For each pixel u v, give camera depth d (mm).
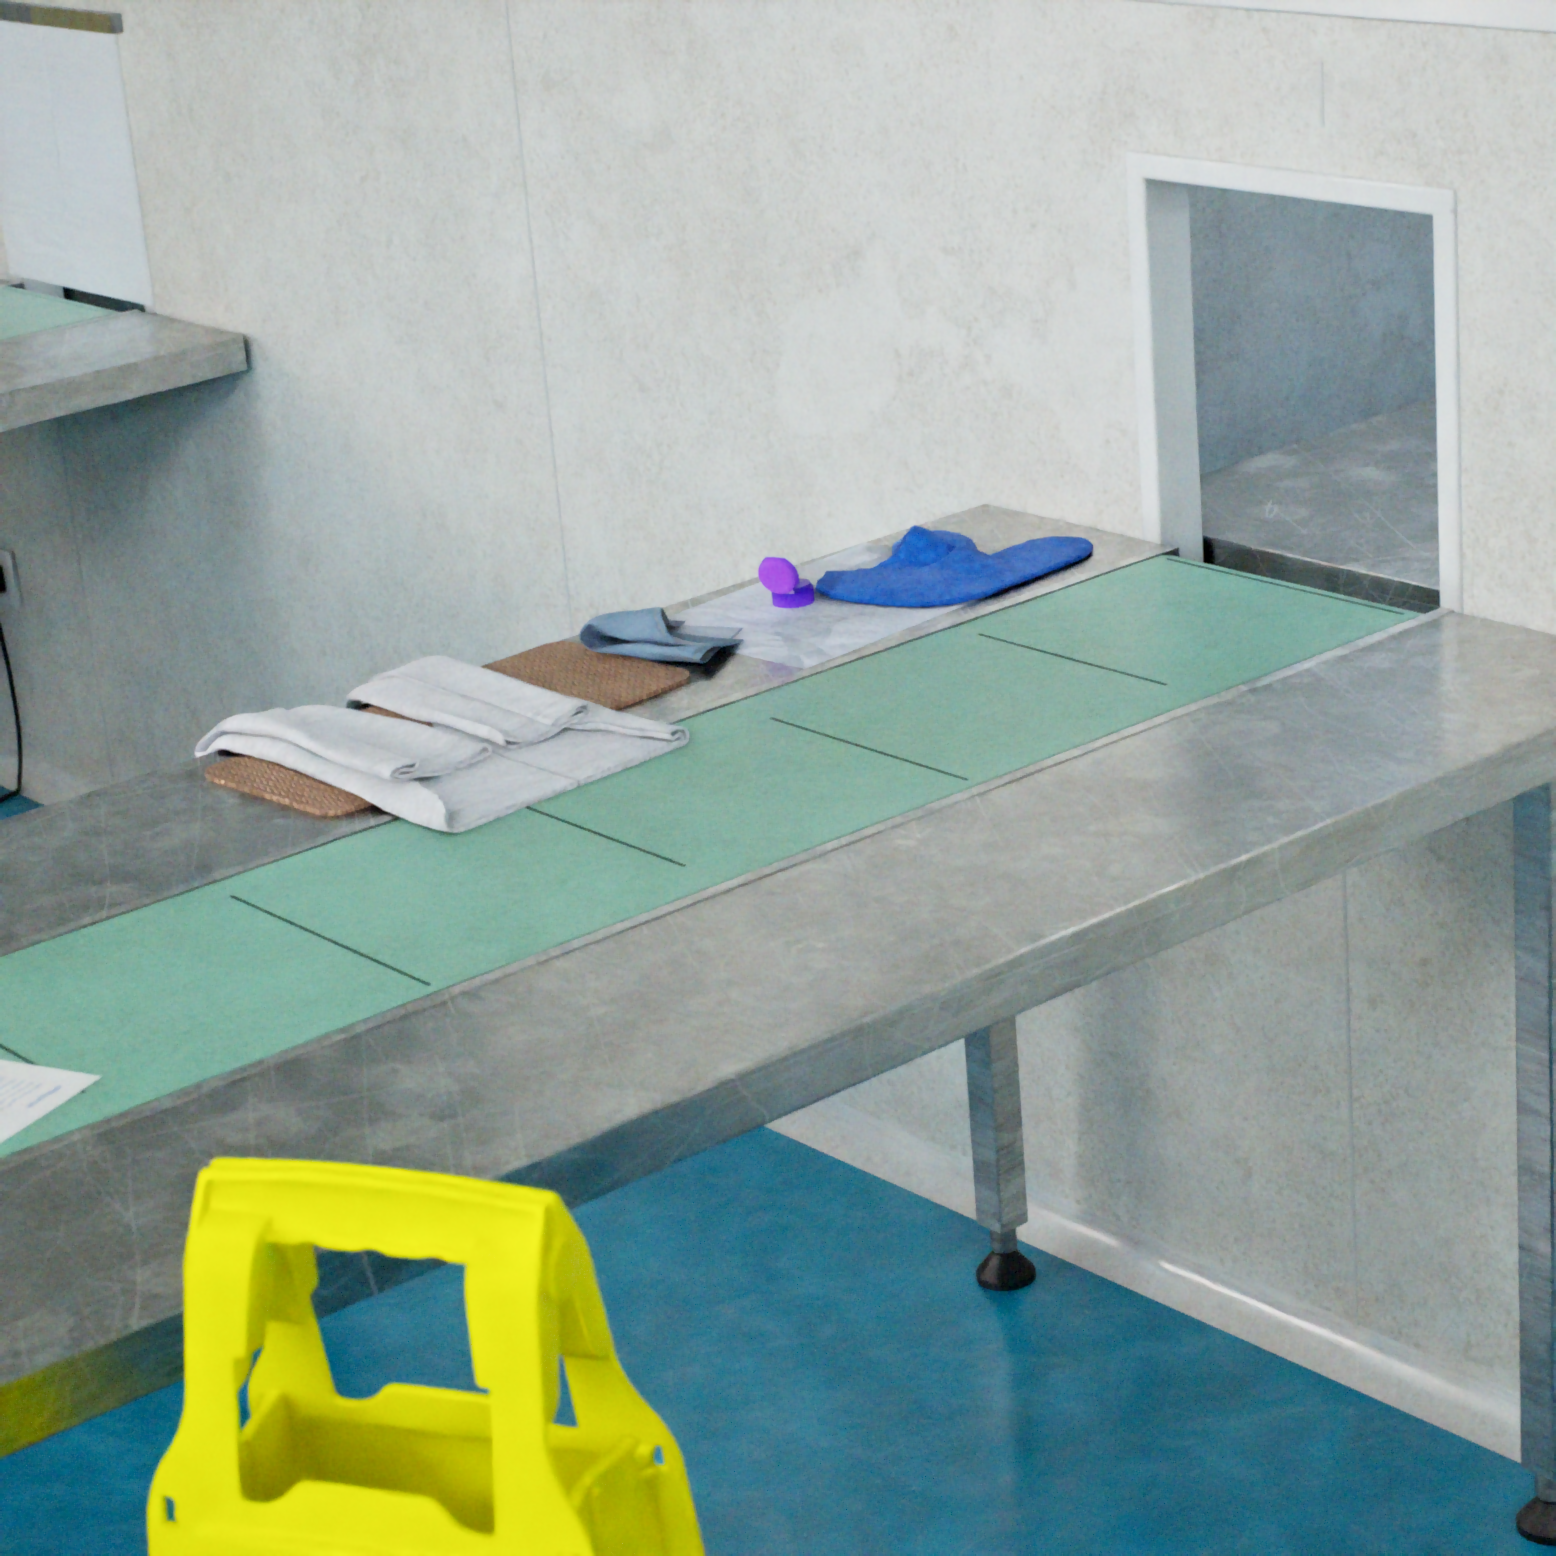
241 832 2770
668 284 3757
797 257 3581
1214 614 3078
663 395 3818
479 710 2947
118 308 4807
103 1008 2465
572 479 3993
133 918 2619
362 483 4338
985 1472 3271
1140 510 3302
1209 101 3092
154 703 4917
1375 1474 3214
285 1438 1886
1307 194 3030
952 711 2898
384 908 2597
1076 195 3250
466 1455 1874
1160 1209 3563
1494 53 2842
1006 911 2495
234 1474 1786
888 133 3424
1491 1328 3250
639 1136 2242
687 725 2919
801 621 3154
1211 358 4510
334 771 2835
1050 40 3220
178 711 4870
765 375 3674
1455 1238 3253
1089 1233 3650
